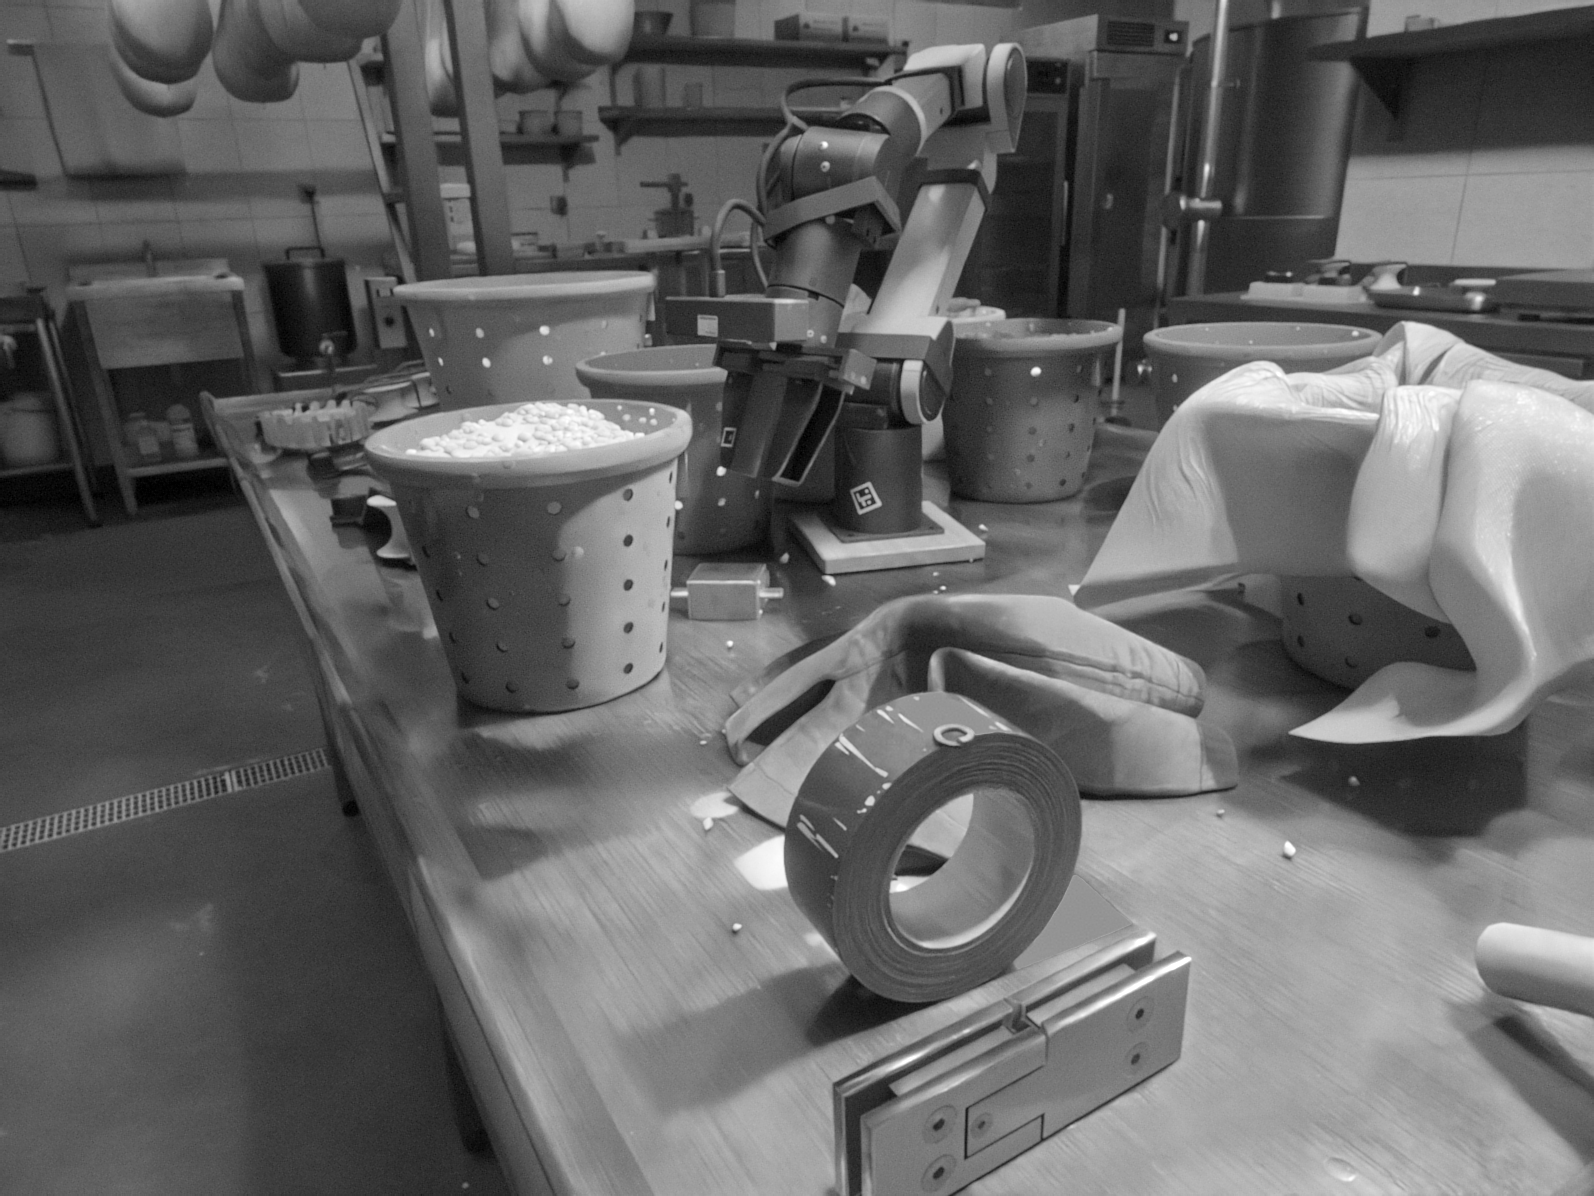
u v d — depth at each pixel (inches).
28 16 162.82
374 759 20.56
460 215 202.02
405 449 25.60
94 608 130.08
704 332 28.62
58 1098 57.14
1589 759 20.85
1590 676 18.28
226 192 182.27
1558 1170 12.19
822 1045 14.47
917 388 32.34
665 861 18.77
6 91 164.06
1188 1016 14.72
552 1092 12.83
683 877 18.29
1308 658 24.90
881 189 28.59
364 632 30.13
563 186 210.25
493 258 78.99
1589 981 13.06
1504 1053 13.87
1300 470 22.85
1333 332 37.17
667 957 16.32
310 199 186.33
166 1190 51.48
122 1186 51.78
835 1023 14.85
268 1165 52.65
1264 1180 12.22
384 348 184.65
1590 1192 10.69
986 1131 12.18
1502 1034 14.18
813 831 14.22
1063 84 230.04
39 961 67.85
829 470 41.02
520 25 72.61
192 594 133.81
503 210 78.36
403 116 73.28
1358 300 85.95
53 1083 58.15
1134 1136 12.86
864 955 14.22
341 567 36.09
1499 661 18.30
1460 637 22.42
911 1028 14.71
